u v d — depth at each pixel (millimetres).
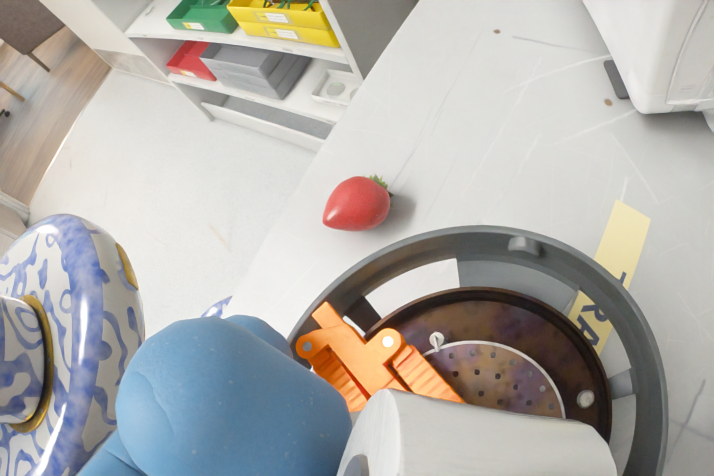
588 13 181
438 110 188
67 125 2005
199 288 1291
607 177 153
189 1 890
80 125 1930
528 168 165
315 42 695
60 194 1775
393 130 191
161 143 1591
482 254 111
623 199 147
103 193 1626
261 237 1279
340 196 160
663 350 123
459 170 175
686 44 96
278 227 193
